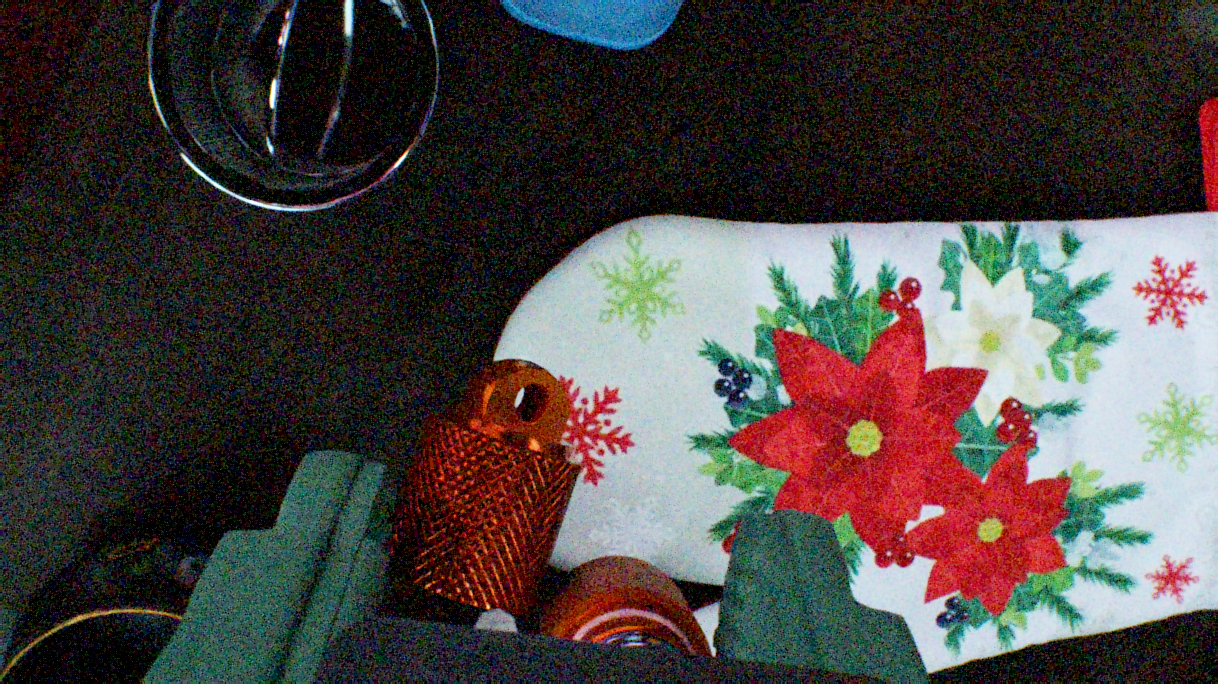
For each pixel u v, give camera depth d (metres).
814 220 0.452
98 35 0.410
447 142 0.431
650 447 0.435
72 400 0.430
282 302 0.433
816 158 0.448
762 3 0.436
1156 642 0.500
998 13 0.447
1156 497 0.463
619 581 0.167
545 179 0.437
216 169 0.352
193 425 0.437
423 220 0.434
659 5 0.354
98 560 0.409
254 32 0.416
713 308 0.432
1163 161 0.465
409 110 0.426
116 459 0.436
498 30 0.426
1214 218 0.458
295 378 0.438
